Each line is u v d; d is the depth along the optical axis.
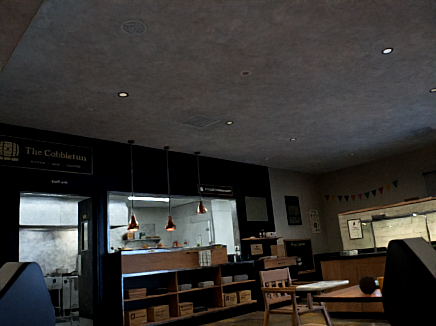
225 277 6.507
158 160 6.407
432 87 4.830
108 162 5.737
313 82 4.422
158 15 2.974
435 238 5.108
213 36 3.326
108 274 5.313
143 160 6.193
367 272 5.034
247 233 7.535
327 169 9.428
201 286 6.152
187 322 5.696
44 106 4.417
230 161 7.690
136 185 5.986
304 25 3.278
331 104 5.153
